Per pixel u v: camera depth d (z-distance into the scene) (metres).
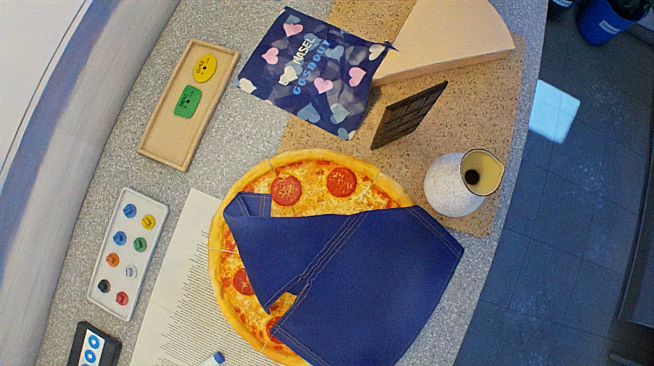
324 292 0.494
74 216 0.525
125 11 0.473
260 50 0.574
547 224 1.436
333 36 0.574
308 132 0.550
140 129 0.554
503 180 0.542
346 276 0.502
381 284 0.503
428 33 0.539
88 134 0.501
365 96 0.537
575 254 1.413
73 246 0.523
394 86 0.562
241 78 0.566
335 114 0.552
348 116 0.548
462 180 0.407
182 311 0.509
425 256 0.505
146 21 0.532
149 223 0.516
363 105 0.540
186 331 0.504
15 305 0.425
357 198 0.527
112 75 0.507
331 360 0.483
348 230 0.503
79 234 0.526
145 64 0.573
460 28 0.542
